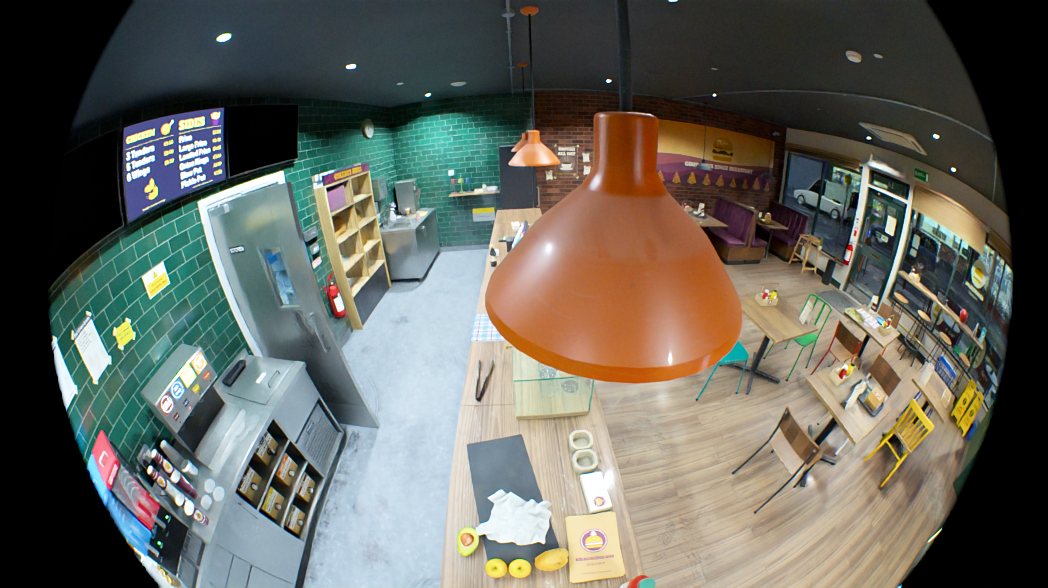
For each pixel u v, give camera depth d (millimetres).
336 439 1919
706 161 5216
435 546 1335
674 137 5010
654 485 1693
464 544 745
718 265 255
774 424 1895
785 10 629
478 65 2554
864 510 693
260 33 684
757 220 5046
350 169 3235
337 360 1834
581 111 4797
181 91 629
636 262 227
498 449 1177
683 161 5222
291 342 1755
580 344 223
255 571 500
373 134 4036
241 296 1562
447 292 4365
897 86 498
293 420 1434
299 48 1074
